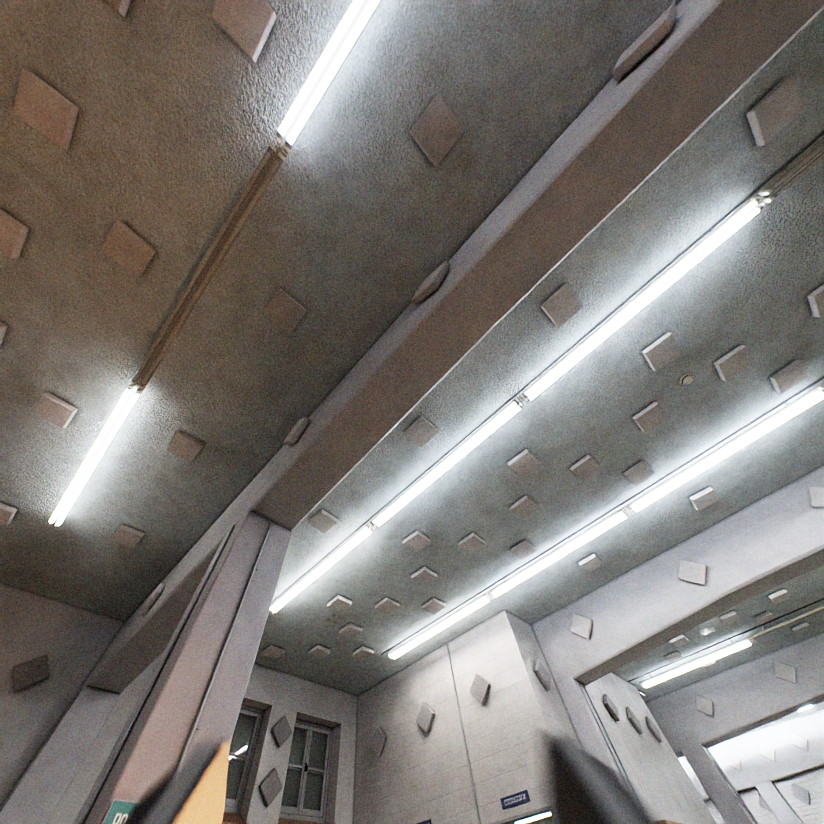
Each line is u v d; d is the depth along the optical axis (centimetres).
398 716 566.3
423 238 257.6
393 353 226.6
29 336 275.5
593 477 399.6
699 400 352.3
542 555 470.7
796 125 236.5
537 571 463.6
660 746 605.0
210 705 170.7
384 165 232.8
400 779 500.2
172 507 380.4
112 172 225.1
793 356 332.5
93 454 321.9
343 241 255.1
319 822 507.1
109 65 199.6
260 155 225.6
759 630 632.7
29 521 377.2
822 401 363.7
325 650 553.4
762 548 411.1
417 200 244.7
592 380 331.5
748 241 274.2
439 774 463.7
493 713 458.2
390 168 233.9
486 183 242.1
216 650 189.2
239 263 258.1
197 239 248.1
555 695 468.9
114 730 409.1
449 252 263.8
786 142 241.3
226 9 186.4
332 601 484.7
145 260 246.6
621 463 391.0
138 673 397.8
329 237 253.1
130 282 259.9
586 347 302.7
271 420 330.9
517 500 411.1
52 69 198.9
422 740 510.4
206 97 209.4
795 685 642.0
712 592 421.5
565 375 326.7
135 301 267.1
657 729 631.3
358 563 453.2
